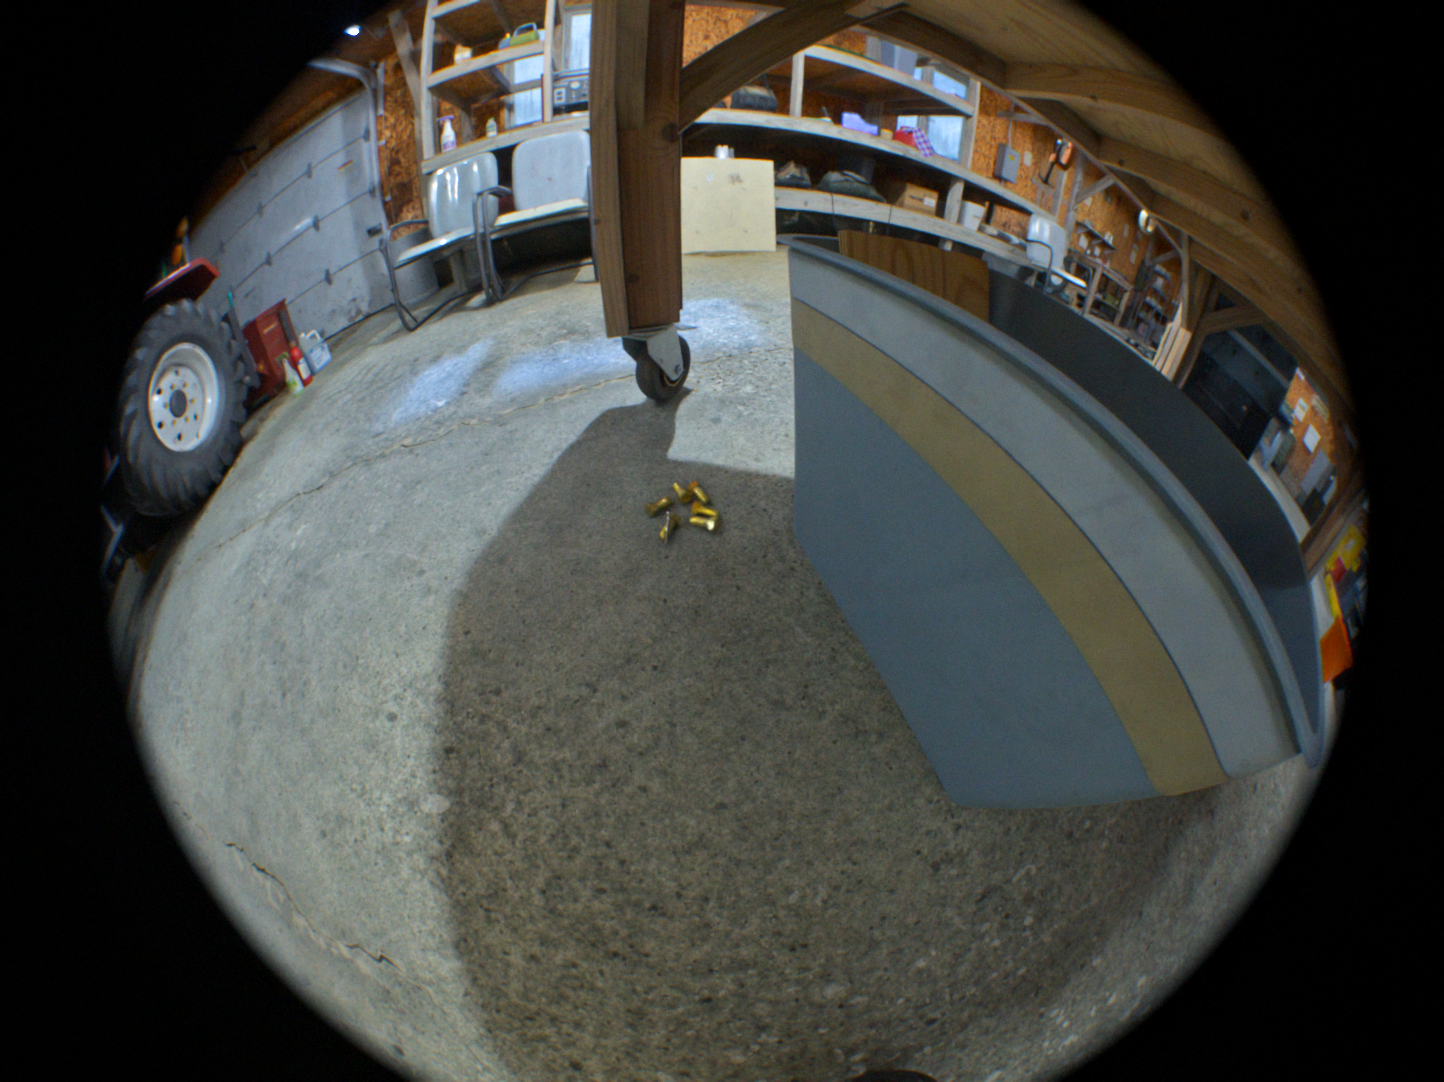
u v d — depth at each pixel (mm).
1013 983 144
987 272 378
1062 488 149
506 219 1136
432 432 745
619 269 495
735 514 591
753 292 1376
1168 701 94
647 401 795
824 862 295
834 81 1474
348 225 1372
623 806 329
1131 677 119
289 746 260
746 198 1848
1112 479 118
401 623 436
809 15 206
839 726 394
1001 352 157
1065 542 155
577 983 184
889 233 2953
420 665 401
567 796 329
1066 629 164
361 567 490
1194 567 81
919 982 182
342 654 384
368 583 472
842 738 384
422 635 429
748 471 655
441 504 592
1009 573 203
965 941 207
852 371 291
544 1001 157
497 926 212
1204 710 71
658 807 332
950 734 306
